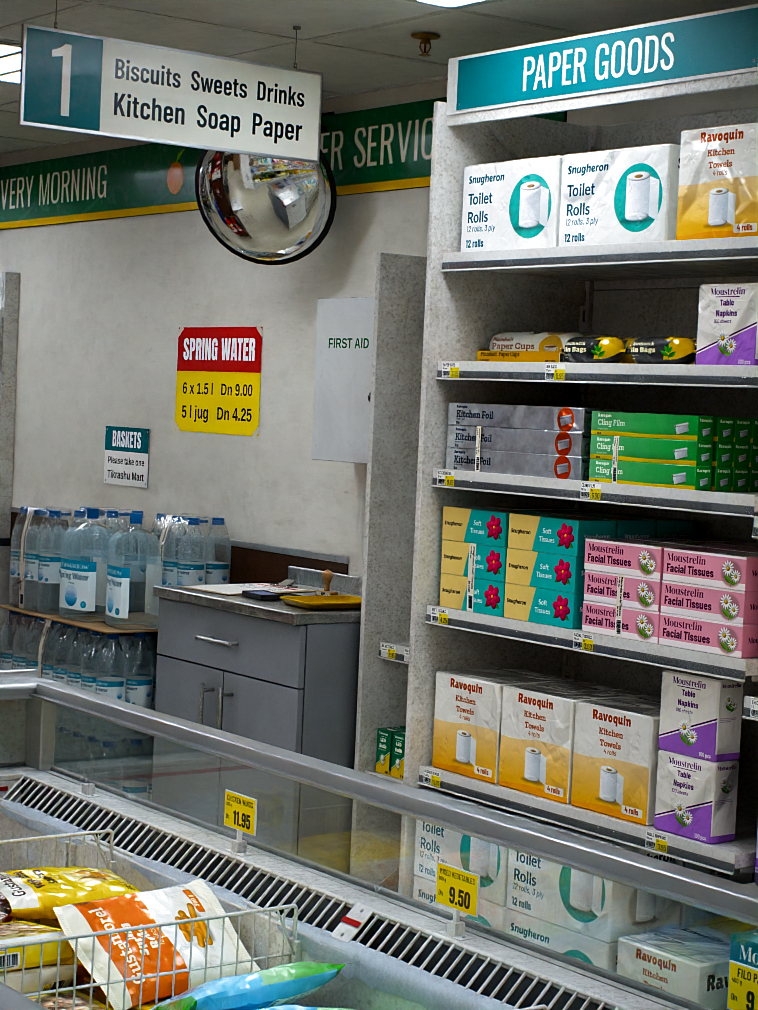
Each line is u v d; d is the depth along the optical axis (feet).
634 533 14.180
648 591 13.263
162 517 20.010
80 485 22.937
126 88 14.489
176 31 15.844
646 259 13.197
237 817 10.213
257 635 17.123
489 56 14.458
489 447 14.607
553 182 14.042
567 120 16.262
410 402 16.990
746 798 14.420
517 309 15.433
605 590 13.603
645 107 15.533
